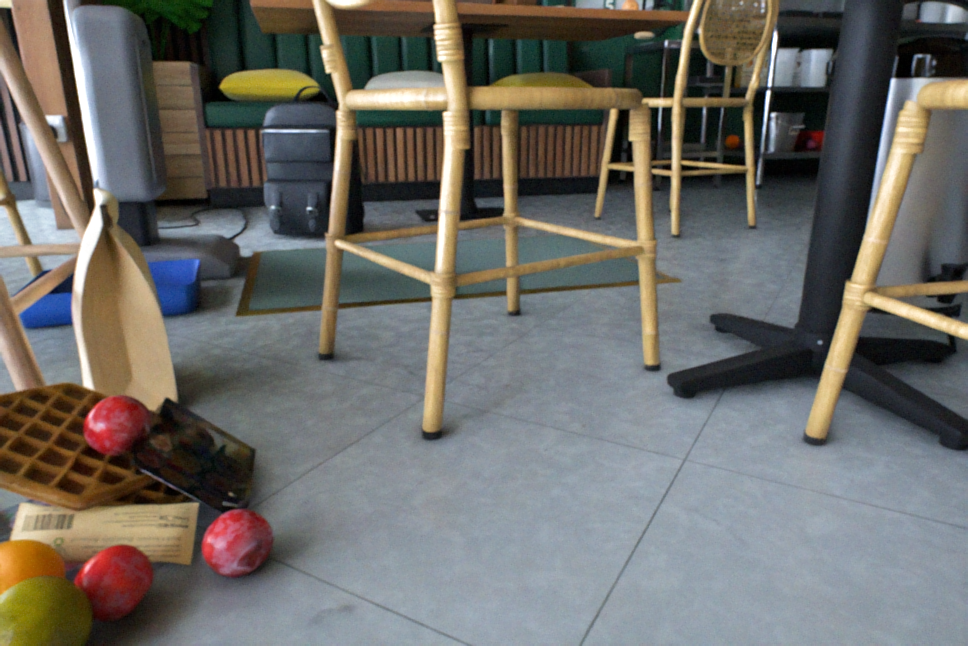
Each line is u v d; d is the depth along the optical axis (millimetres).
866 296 803
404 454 870
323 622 587
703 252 2060
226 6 3148
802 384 1085
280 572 651
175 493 732
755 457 860
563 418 969
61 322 1380
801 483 801
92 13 1549
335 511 748
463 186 2714
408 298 1558
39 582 522
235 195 2995
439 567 657
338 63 1059
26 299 903
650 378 1110
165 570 654
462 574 647
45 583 523
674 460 854
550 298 1573
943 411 904
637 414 981
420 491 787
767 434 920
